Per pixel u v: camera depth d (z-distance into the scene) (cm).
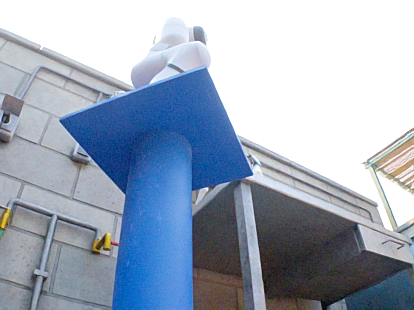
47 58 167.2
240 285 150.5
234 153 77.8
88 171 141.4
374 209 286.6
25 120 136.7
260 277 77.4
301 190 232.2
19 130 131.9
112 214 136.0
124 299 47.2
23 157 126.0
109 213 135.4
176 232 56.1
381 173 349.0
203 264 137.0
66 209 124.4
